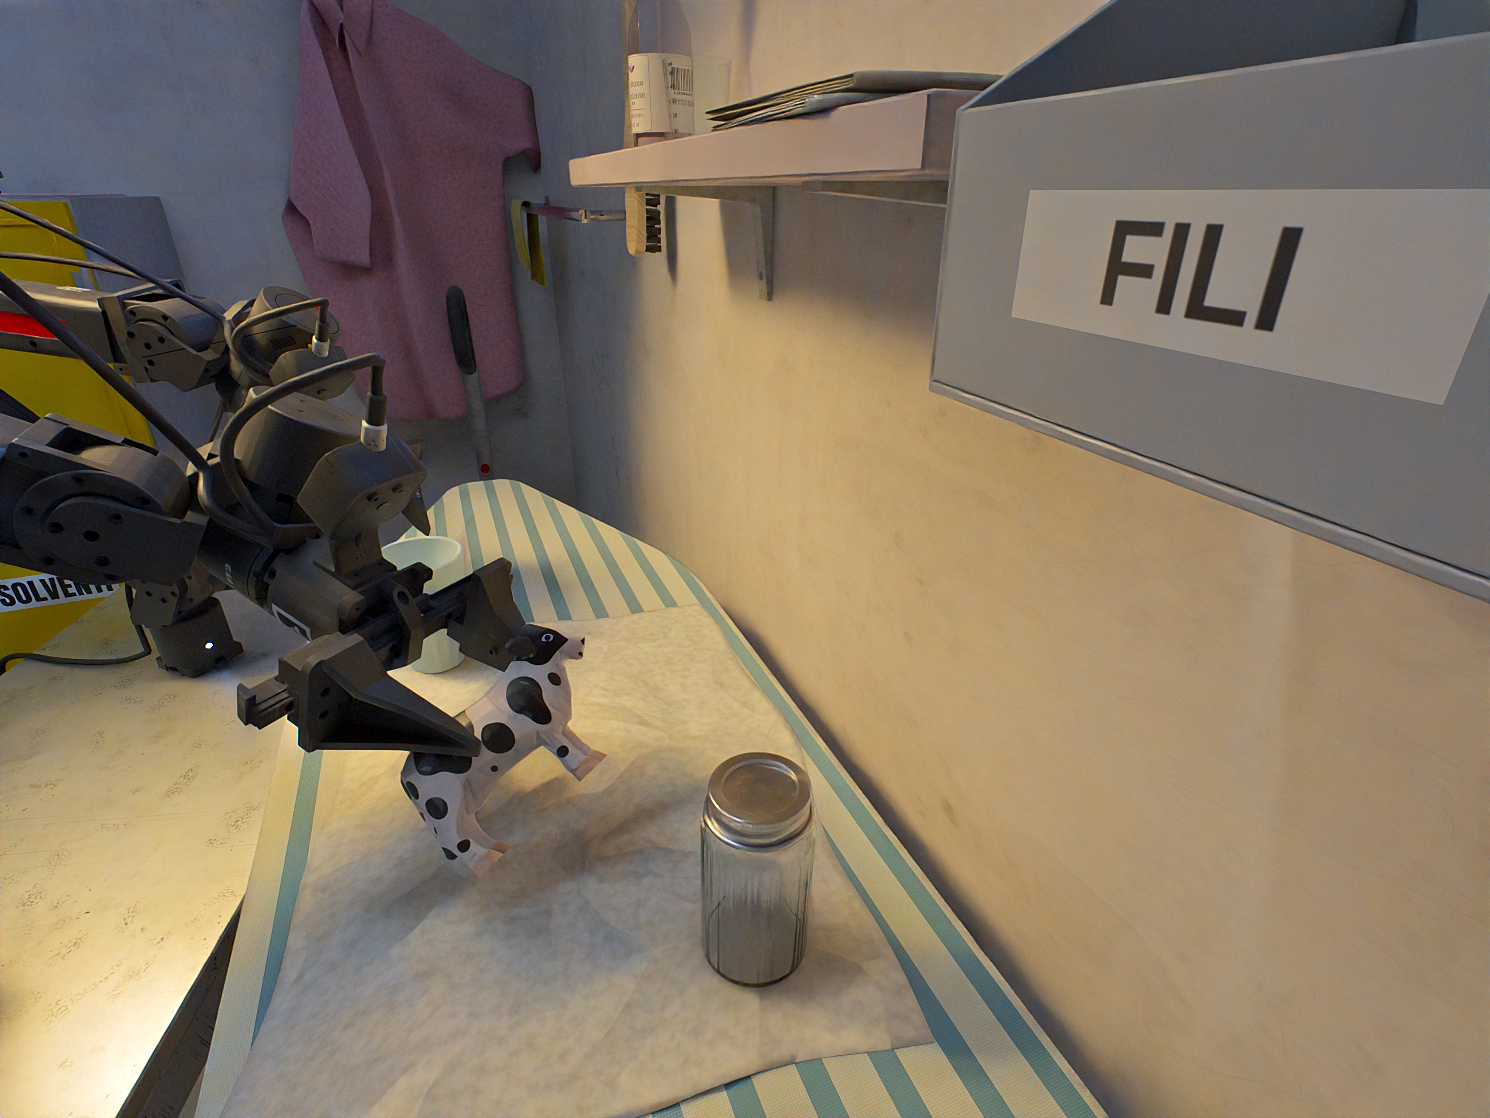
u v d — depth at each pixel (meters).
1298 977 0.282
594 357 1.333
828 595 0.605
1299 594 0.257
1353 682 0.246
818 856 0.436
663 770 0.501
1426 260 0.092
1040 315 0.152
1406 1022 0.249
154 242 1.246
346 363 0.340
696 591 0.726
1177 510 0.296
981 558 0.415
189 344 0.599
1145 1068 0.364
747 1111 0.315
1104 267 0.135
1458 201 0.088
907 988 0.363
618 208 1.006
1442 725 0.225
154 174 1.303
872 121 0.219
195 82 1.275
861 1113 0.315
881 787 0.575
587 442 1.555
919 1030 0.345
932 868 0.524
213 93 1.290
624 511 1.318
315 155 1.320
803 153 0.259
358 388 1.517
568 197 1.306
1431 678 0.225
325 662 0.344
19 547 0.360
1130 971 0.362
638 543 0.825
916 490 0.463
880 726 0.560
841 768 0.506
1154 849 0.336
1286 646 0.264
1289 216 0.106
